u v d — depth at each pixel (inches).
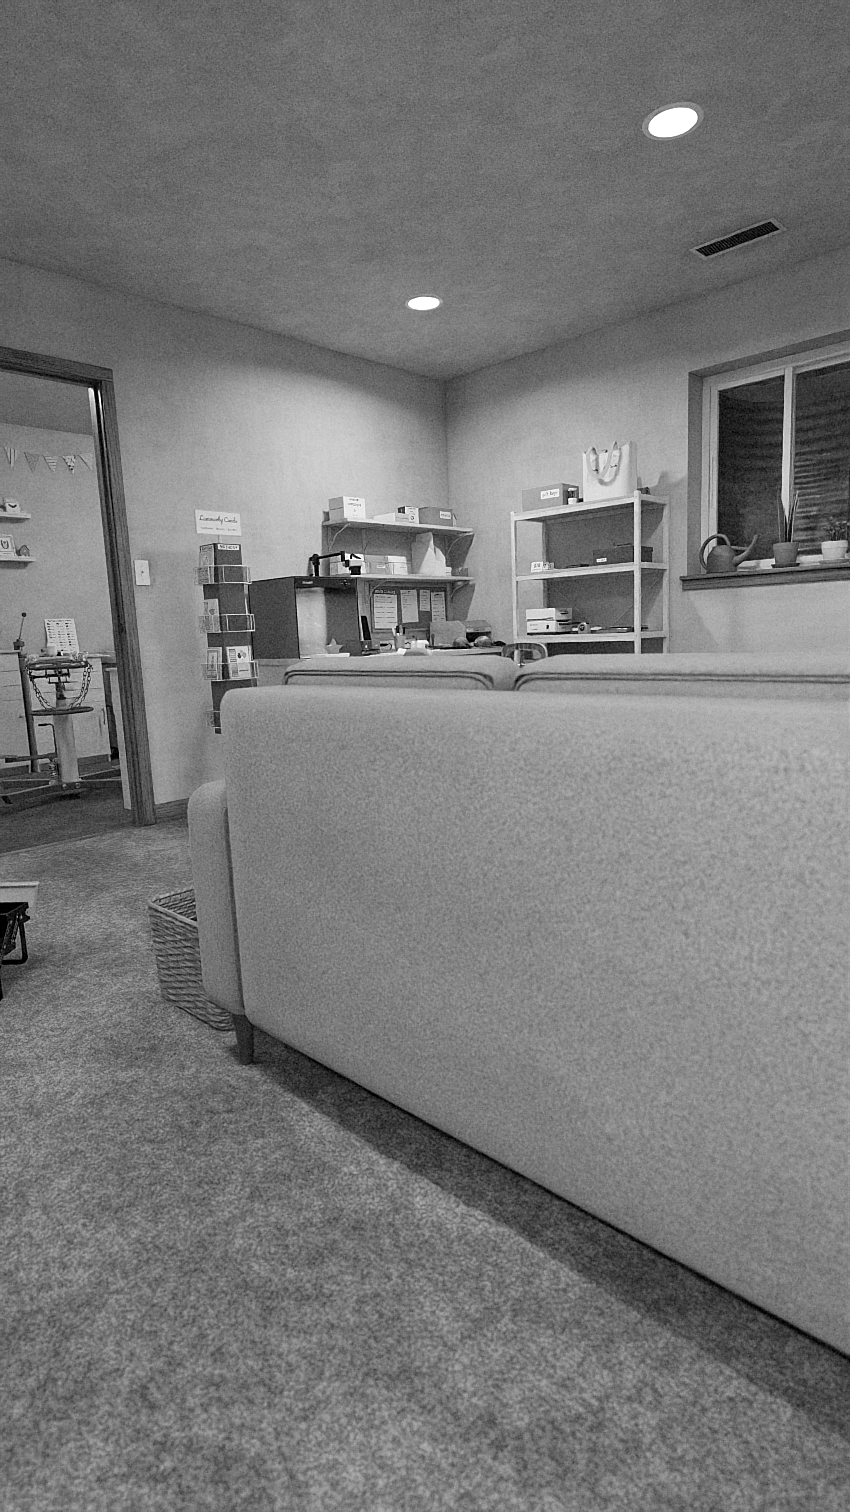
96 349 138.93
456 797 41.31
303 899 52.44
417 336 169.10
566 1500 31.91
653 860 33.98
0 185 107.35
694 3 80.71
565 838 36.89
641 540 169.49
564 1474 32.88
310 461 173.14
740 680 35.59
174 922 73.34
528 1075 40.58
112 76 87.59
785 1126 31.54
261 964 57.34
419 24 81.95
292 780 51.21
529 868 38.55
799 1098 31.06
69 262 129.81
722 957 32.57
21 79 87.46
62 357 135.02
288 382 167.56
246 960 58.98
